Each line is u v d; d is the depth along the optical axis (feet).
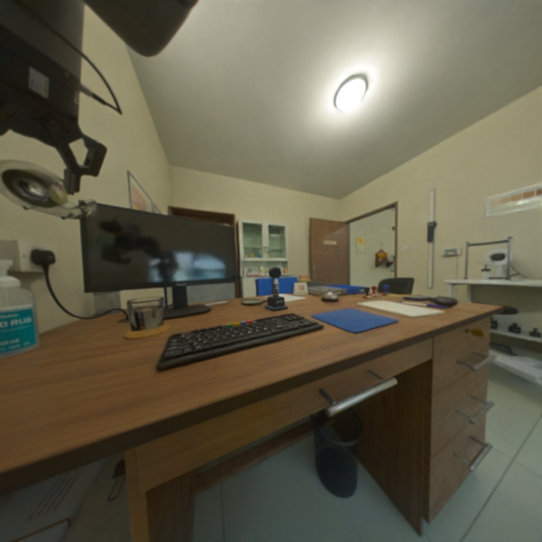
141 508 0.638
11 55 0.514
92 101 2.358
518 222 5.067
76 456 0.457
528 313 4.987
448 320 1.443
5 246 1.212
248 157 7.136
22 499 0.810
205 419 0.594
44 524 0.725
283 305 2.072
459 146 6.145
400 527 1.634
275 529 1.644
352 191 10.513
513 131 5.068
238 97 4.686
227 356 0.929
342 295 3.029
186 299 2.155
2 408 0.601
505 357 3.583
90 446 0.469
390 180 8.472
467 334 1.688
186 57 3.790
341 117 5.392
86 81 2.254
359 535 1.592
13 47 0.508
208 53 3.732
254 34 3.455
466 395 1.739
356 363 0.910
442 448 1.559
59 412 0.575
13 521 0.737
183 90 4.467
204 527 1.671
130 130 3.582
